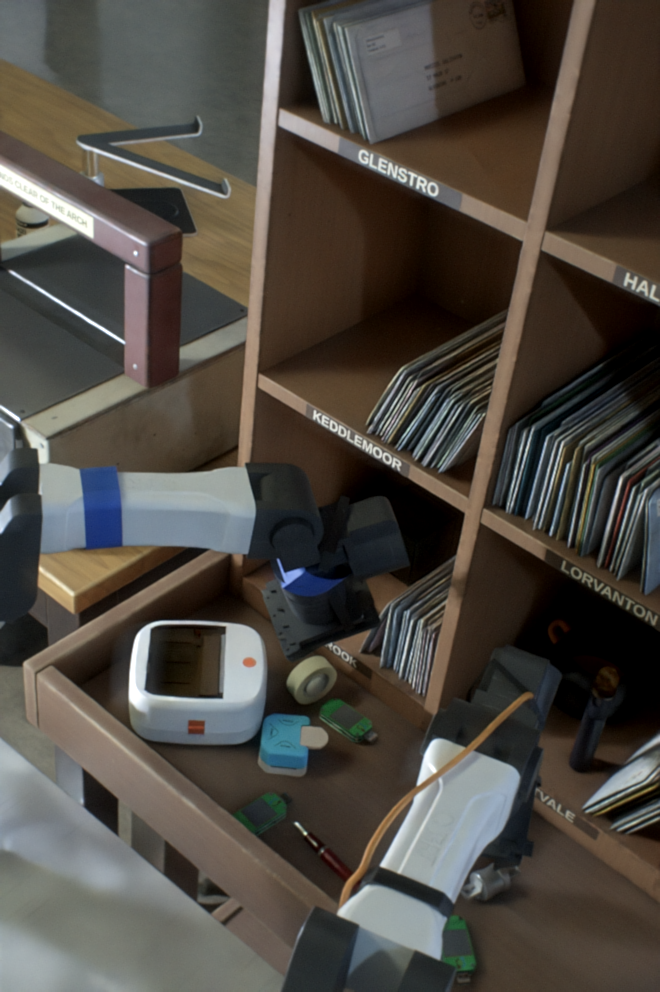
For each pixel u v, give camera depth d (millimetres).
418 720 1487
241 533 1145
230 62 5006
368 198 1412
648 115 1126
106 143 2190
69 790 1867
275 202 1296
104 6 5340
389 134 1202
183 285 1774
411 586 1620
